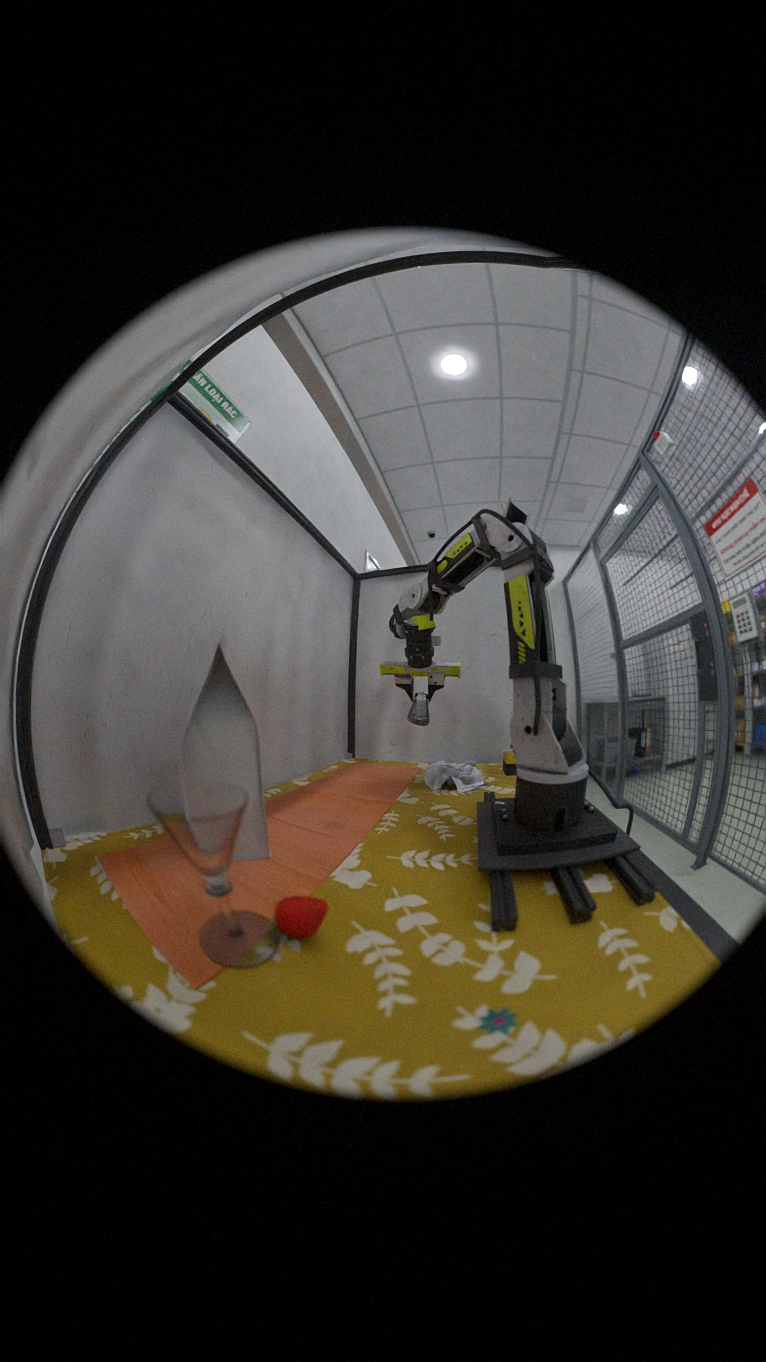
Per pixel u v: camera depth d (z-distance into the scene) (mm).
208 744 201
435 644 623
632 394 575
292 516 538
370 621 897
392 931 129
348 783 535
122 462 126
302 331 500
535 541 299
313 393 237
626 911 87
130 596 204
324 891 176
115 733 178
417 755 774
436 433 1460
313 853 241
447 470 1864
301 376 199
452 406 1189
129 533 182
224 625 385
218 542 351
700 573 627
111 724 173
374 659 867
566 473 1626
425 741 781
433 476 1952
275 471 712
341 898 169
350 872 214
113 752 168
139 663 227
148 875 103
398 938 121
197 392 274
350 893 178
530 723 273
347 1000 57
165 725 261
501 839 219
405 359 814
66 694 115
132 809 175
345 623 864
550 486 1848
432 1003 56
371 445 1589
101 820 120
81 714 132
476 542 375
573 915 106
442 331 584
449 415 1274
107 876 66
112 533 157
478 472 1848
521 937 105
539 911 130
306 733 621
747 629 372
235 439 487
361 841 287
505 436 1396
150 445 158
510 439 1416
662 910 63
